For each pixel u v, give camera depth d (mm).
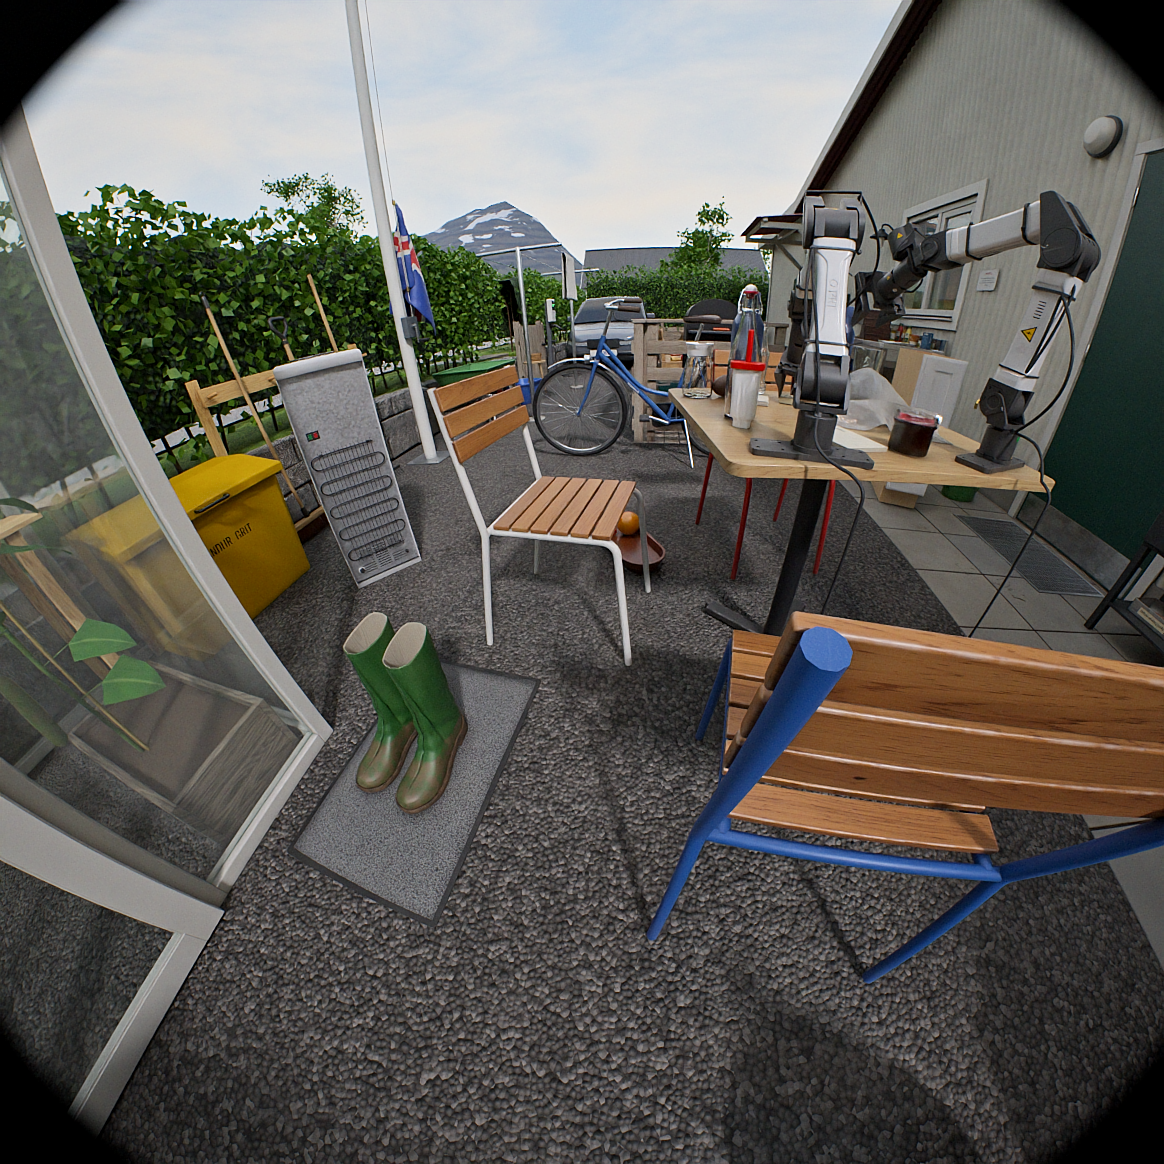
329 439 1315
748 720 222
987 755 177
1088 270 341
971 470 544
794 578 1052
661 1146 356
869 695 170
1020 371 468
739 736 251
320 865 721
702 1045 471
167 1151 256
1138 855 511
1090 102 846
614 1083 434
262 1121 334
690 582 1548
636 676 1176
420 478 2741
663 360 4538
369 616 867
